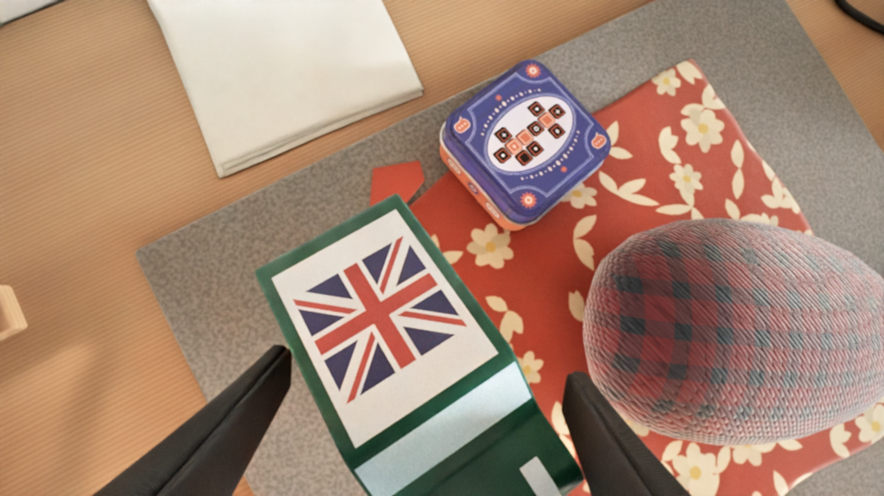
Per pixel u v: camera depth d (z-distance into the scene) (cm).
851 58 38.9
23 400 27.4
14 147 29.7
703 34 35.8
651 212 32.8
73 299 28.7
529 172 27.3
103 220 29.6
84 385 28.0
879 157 36.1
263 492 27.1
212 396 27.6
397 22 34.3
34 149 29.8
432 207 31.0
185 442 6.5
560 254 31.5
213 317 28.3
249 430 8.2
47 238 29.1
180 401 28.5
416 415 7.9
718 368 22.7
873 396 25.6
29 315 28.2
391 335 8.6
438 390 8.0
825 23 39.1
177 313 28.1
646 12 35.5
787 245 24.9
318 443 27.9
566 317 30.9
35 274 28.6
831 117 36.1
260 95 31.7
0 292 23.6
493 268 30.7
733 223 25.8
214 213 29.3
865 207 35.2
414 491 8.1
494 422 8.5
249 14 32.5
